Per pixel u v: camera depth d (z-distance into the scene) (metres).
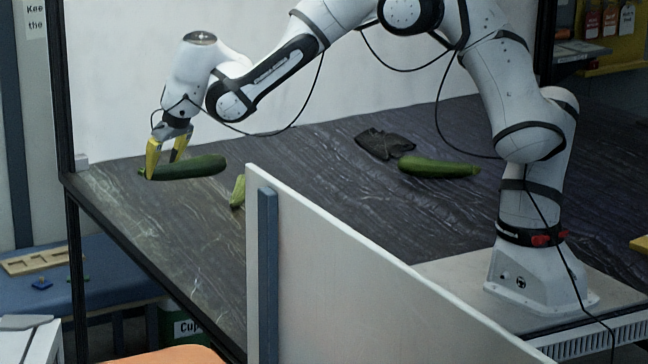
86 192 2.918
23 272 3.440
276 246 1.602
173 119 2.427
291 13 2.263
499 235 2.216
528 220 2.159
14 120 3.553
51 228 3.735
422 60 3.379
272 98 3.244
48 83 3.563
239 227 2.639
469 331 1.199
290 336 1.619
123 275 3.394
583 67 4.476
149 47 3.068
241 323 2.200
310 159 3.034
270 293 1.626
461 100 3.426
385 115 3.341
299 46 2.220
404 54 3.347
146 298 3.369
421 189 2.782
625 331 2.112
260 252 1.623
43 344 2.170
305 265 1.535
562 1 4.291
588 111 3.250
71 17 2.965
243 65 2.343
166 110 2.405
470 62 2.132
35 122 3.592
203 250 2.532
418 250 2.456
